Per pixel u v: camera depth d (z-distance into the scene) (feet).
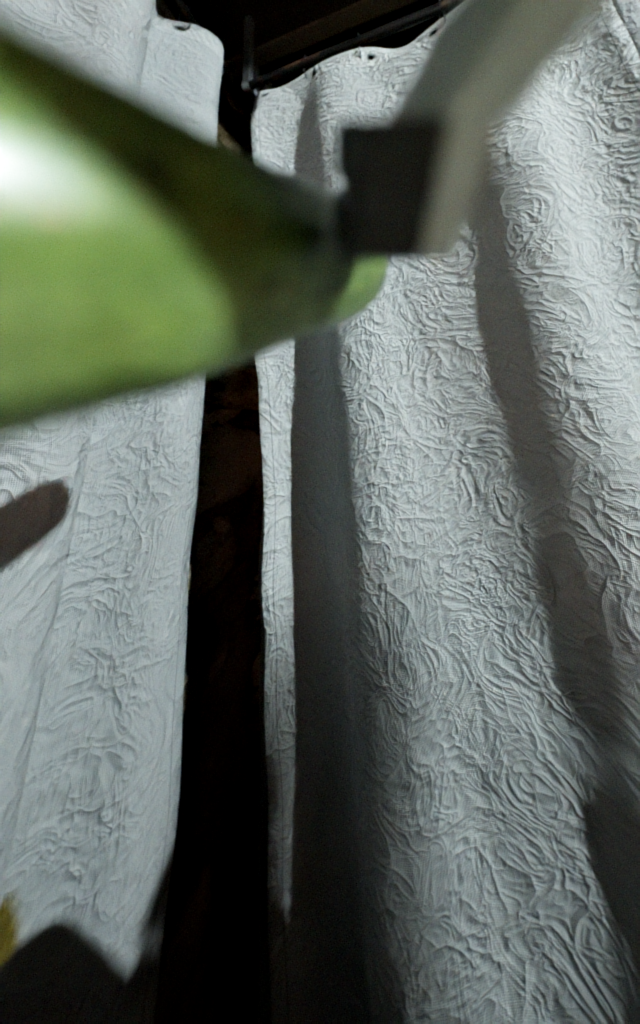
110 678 0.979
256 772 1.946
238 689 1.934
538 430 1.072
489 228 1.327
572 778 0.880
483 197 1.371
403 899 0.854
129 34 1.219
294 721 1.178
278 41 2.570
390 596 1.049
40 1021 0.777
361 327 1.349
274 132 1.934
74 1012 0.797
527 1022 0.804
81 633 0.980
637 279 1.163
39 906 0.822
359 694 1.032
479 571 1.083
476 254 1.345
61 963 0.813
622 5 1.777
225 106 2.839
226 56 2.725
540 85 1.423
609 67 1.374
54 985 0.800
